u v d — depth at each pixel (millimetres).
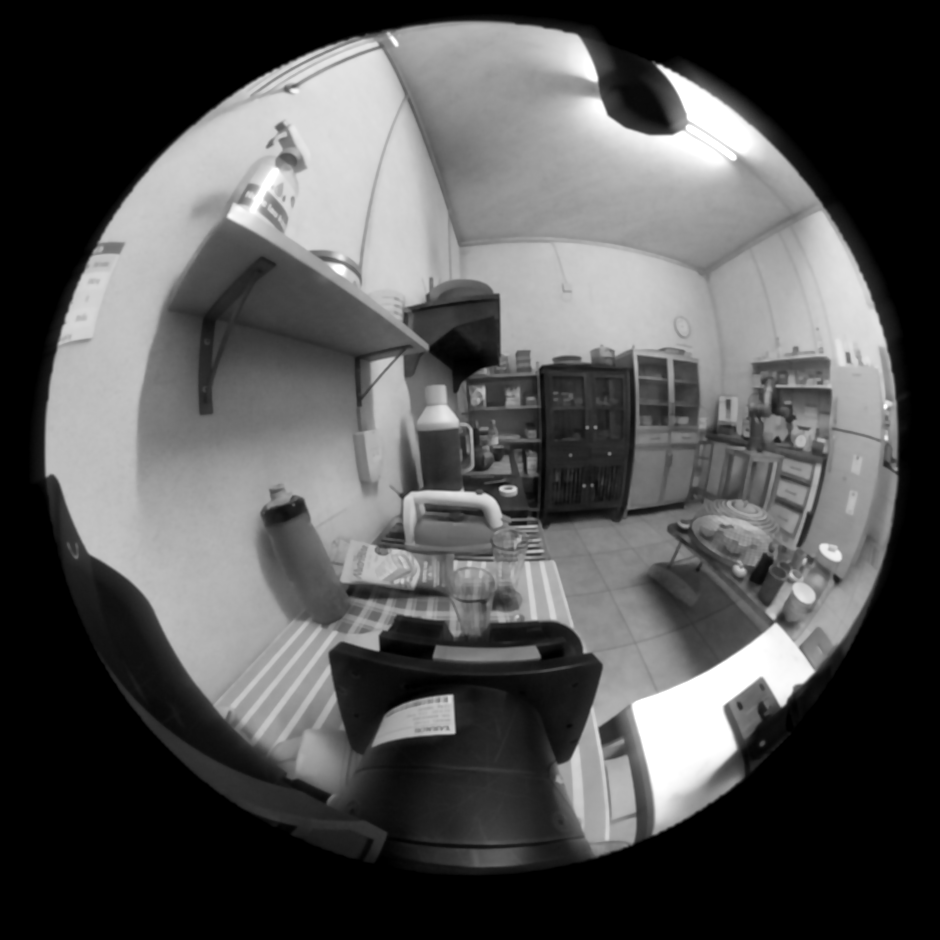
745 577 344
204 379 128
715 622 477
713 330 1545
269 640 159
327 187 200
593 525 1788
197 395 123
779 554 289
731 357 1429
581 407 1651
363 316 258
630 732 64
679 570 822
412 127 349
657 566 958
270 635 165
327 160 150
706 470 1749
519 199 1194
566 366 1585
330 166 169
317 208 209
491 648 61
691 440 1522
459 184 1026
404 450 735
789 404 608
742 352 1232
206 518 130
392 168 381
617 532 1596
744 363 1242
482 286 687
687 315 1603
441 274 1189
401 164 422
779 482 713
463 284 662
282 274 119
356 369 454
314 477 332
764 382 779
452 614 262
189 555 96
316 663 149
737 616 413
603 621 804
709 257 1075
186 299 67
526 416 2169
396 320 316
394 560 306
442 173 890
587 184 866
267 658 126
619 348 1877
